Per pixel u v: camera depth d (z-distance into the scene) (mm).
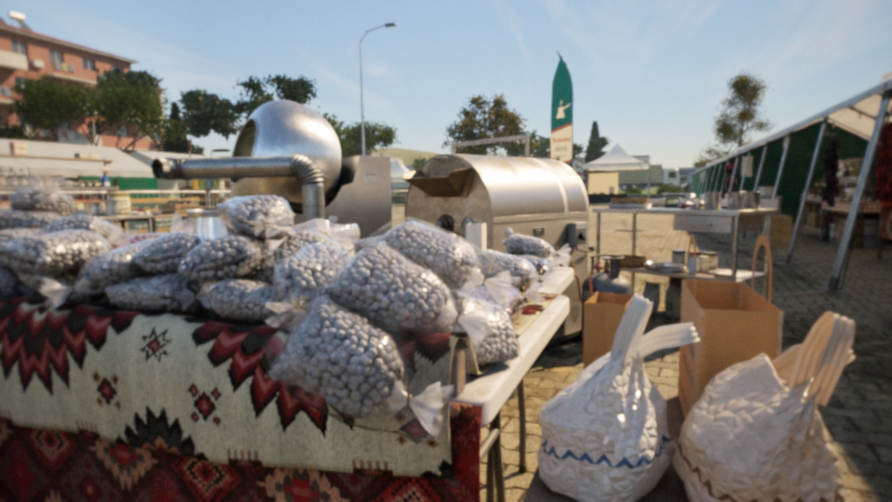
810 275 6327
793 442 564
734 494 578
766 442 572
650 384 759
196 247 892
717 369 775
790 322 4129
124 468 899
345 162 4182
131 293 894
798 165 15717
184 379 794
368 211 4105
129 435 852
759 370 650
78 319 887
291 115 3727
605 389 659
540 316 1151
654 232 12959
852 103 5943
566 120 9042
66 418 907
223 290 808
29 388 917
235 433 767
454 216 3195
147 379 819
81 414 891
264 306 794
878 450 2109
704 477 625
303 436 733
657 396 745
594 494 667
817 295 5158
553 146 9298
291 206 3749
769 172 15990
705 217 3859
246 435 762
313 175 3189
